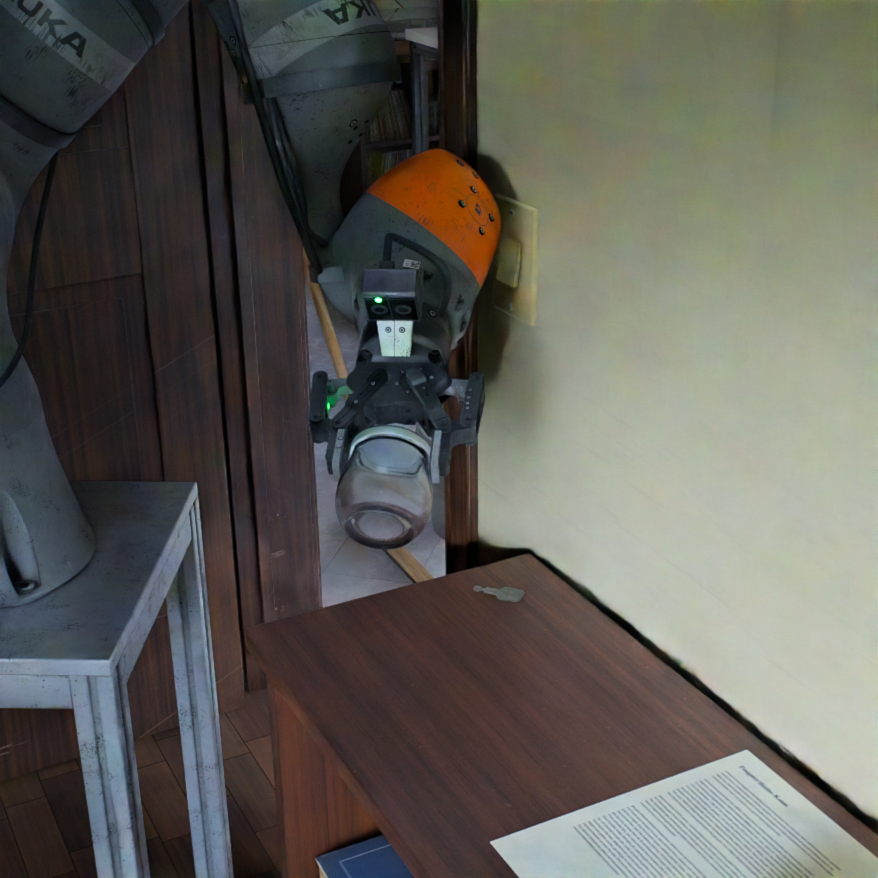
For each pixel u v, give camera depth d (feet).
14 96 4.036
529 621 4.297
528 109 4.272
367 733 3.772
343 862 4.481
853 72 3.024
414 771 3.615
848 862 3.265
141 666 8.014
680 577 4.024
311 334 14.908
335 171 4.123
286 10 3.838
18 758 7.827
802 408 3.394
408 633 4.243
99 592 4.462
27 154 4.246
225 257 7.556
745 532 3.701
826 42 3.079
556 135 4.157
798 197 3.259
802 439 3.417
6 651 4.144
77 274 7.032
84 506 5.044
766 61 3.266
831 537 3.392
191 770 5.602
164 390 7.486
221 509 7.914
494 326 4.751
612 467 4.241
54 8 3.901
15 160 4.259
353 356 14.251
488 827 3.405
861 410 3.209
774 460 3.531
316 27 3.843
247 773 7.899
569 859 3.290
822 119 3.137
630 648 4.144
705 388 3.735
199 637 5.348
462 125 4.557
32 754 7.862
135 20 4.027
